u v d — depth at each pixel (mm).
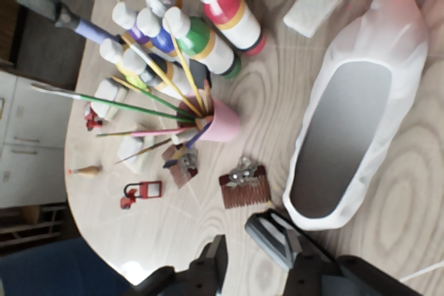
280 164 388
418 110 303
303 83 380
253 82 425
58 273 1070
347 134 341
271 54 412
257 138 412
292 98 387
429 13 305
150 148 327
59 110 1765
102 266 1230
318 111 364
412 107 306
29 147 1669
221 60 390
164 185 515
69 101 1805
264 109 410
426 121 298
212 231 444
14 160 1617
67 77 2272
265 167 401
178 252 481
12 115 1546
